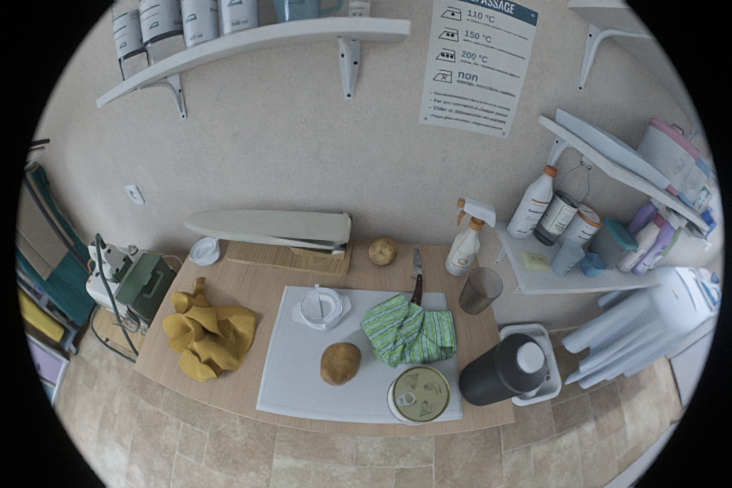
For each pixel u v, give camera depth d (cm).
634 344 56.4
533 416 94.3
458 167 49.6
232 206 60.4
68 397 52.6
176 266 72.2
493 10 23.4
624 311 64.3
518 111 37.6
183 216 63.3
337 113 42.0
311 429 32.9
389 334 42.8
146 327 50.6
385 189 55.5
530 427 89.9
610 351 67.1
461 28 27.4
